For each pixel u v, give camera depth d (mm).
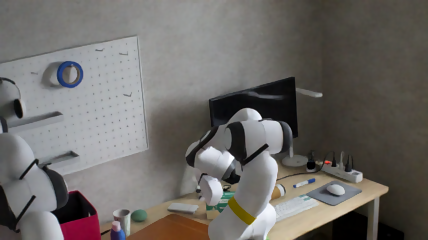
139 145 2846
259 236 2010
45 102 2506
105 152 2741
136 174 2904
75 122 2614
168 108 2933
